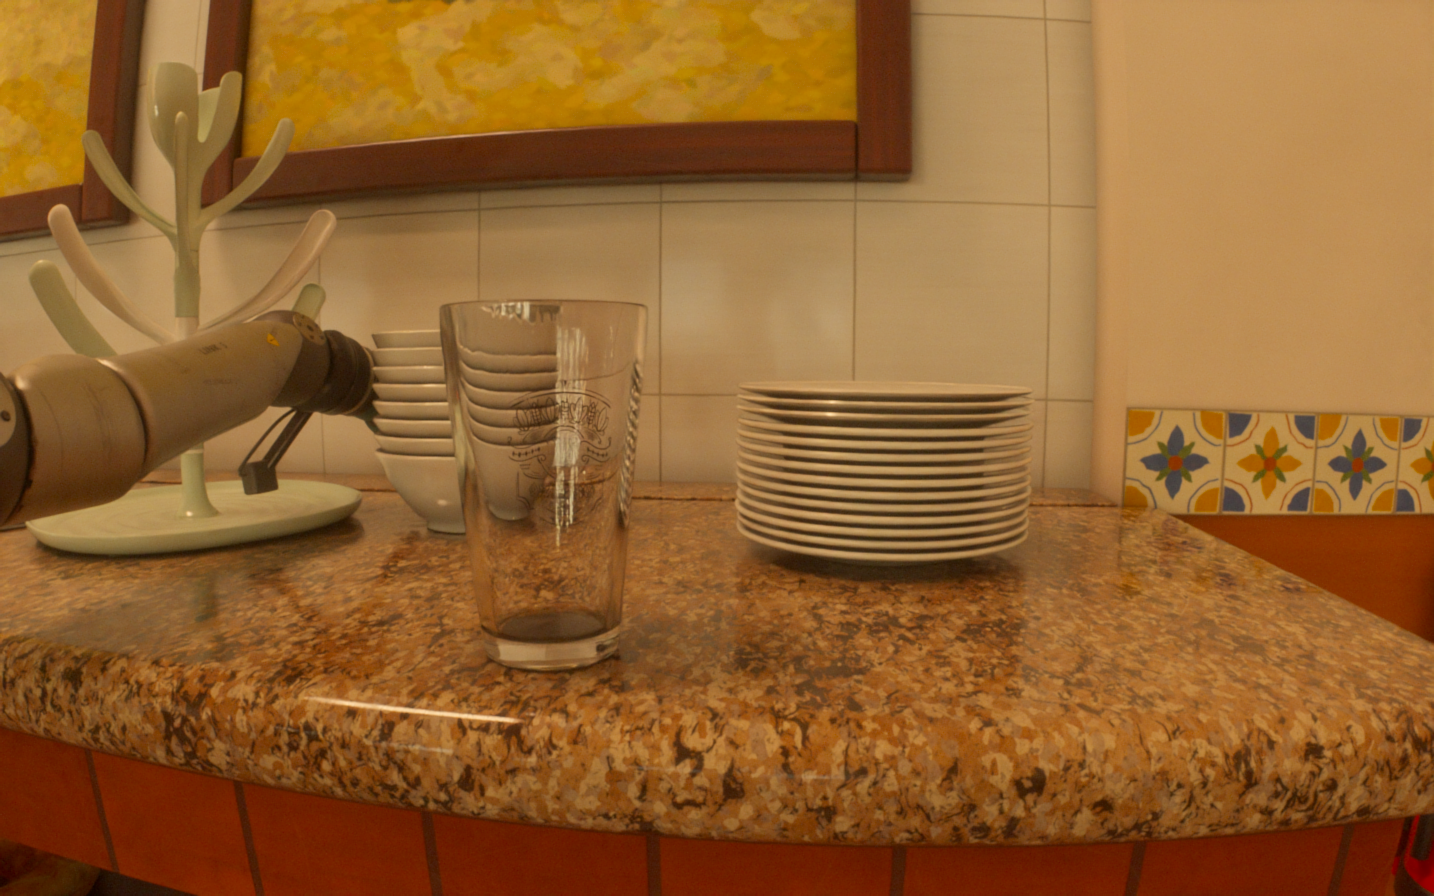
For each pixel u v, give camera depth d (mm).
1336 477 743
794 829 292
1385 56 695
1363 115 705
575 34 838
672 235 875
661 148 827
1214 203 730
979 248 851
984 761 286
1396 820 322
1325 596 440
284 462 941
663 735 299
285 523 574
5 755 384
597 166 834
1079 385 857
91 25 883
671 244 877
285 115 874
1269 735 281
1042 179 837
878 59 800
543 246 888
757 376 884
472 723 305
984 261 852
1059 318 851
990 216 846
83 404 340
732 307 879
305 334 584
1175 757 280
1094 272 843
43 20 888
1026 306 853
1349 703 291
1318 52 702
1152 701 310
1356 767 272
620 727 302
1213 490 755
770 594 471
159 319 938
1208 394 750
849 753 292
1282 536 757
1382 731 276
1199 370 749
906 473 484
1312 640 368
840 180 855
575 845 354
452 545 580
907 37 795
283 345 550
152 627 371
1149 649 370
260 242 915
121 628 365
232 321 614
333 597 443
